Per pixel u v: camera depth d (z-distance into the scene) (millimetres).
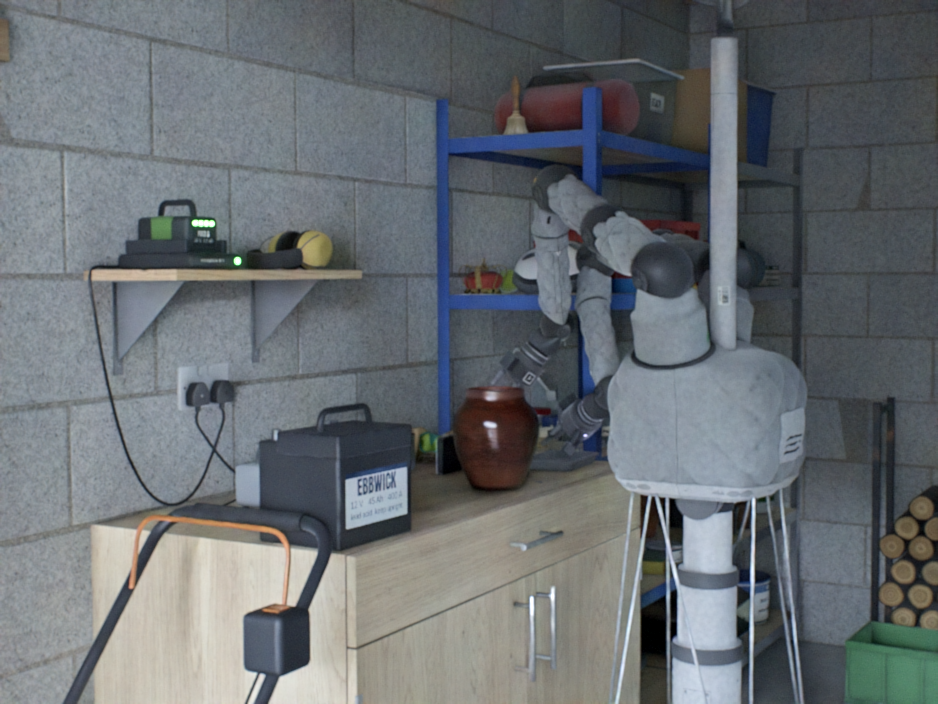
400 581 2251
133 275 2327
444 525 2399
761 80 4870
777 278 4703
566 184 2754
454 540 2406
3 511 2243
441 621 2373
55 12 2315
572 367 4181
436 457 2998
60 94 2334
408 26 3308
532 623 2596
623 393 2630
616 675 3068
